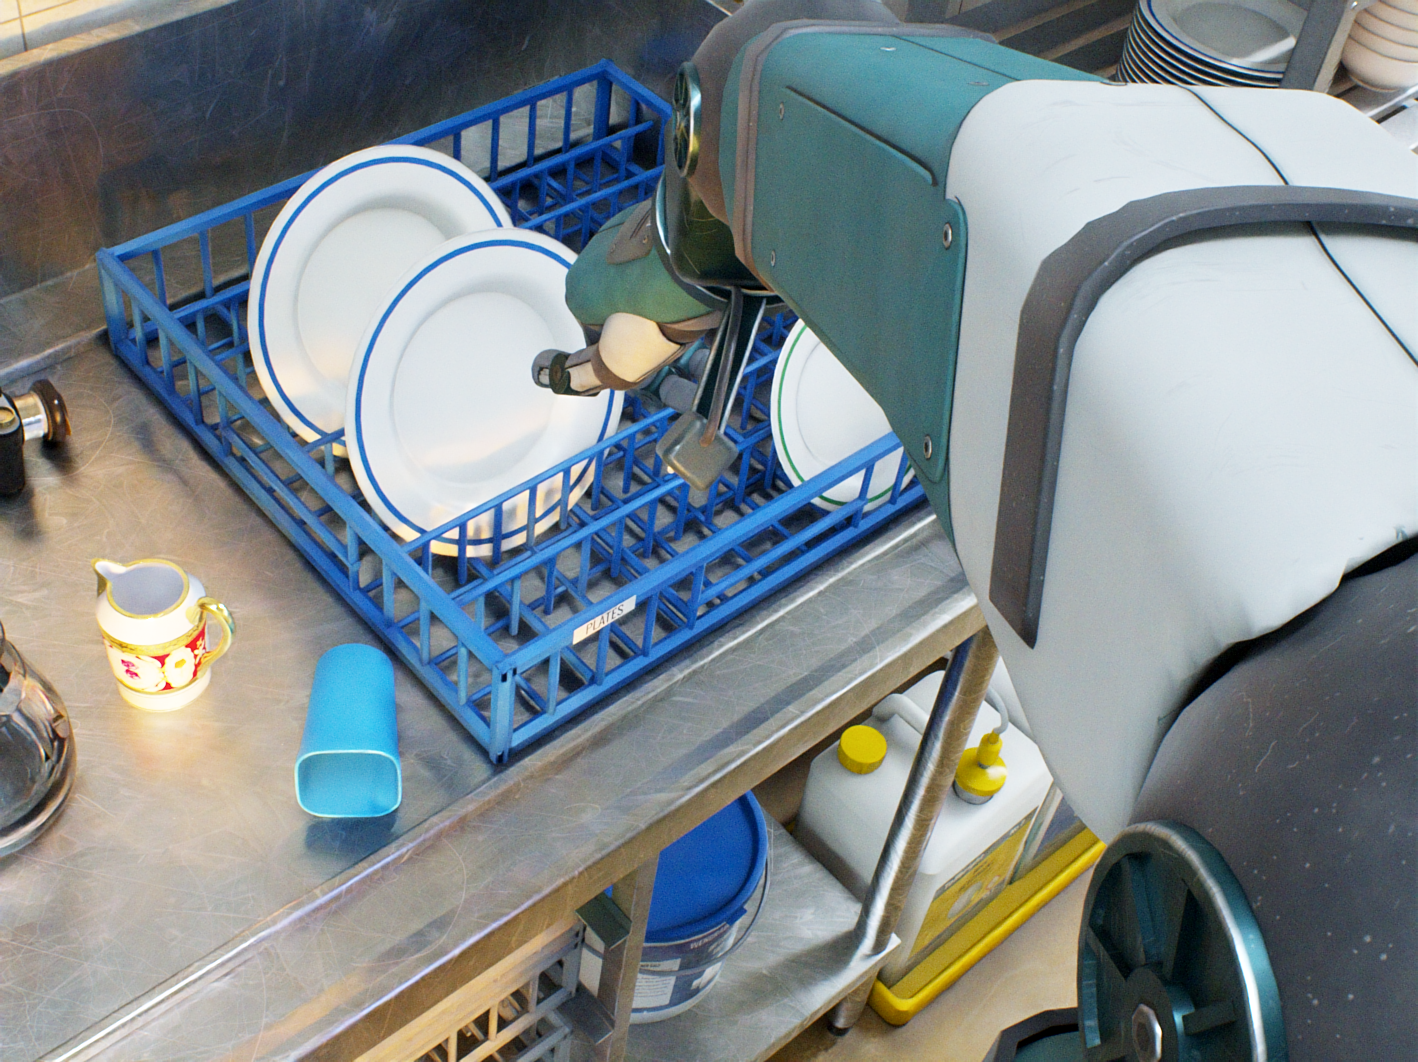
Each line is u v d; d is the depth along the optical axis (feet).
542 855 3.458
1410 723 0.485
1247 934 0.487
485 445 3.915
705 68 1.517
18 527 3.927
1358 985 0.460
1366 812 0.476
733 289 1.773
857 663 3.872
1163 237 0.693
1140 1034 0.539
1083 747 0.700
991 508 0.795
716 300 1.827
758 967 5.837
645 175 4.702
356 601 3.819
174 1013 3.144
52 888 3.296
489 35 5.084
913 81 1.036
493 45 5.121
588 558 3.822
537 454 4.007
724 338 1.780
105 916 3.267
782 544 3.928
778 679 3.847
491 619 3.883
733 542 3.706
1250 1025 0.476
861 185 1.037
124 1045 3.090
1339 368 0.643
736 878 5.340
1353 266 0.707
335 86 4.800
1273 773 0.511
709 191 1.552
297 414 3.914
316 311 3.932
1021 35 6.624
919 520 4.175
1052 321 0.709
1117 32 6.728
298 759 3.351
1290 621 0.583
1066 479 0.712
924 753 5.105
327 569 3.874
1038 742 0.754
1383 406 0.625
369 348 3.585
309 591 3.885
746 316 1.804
